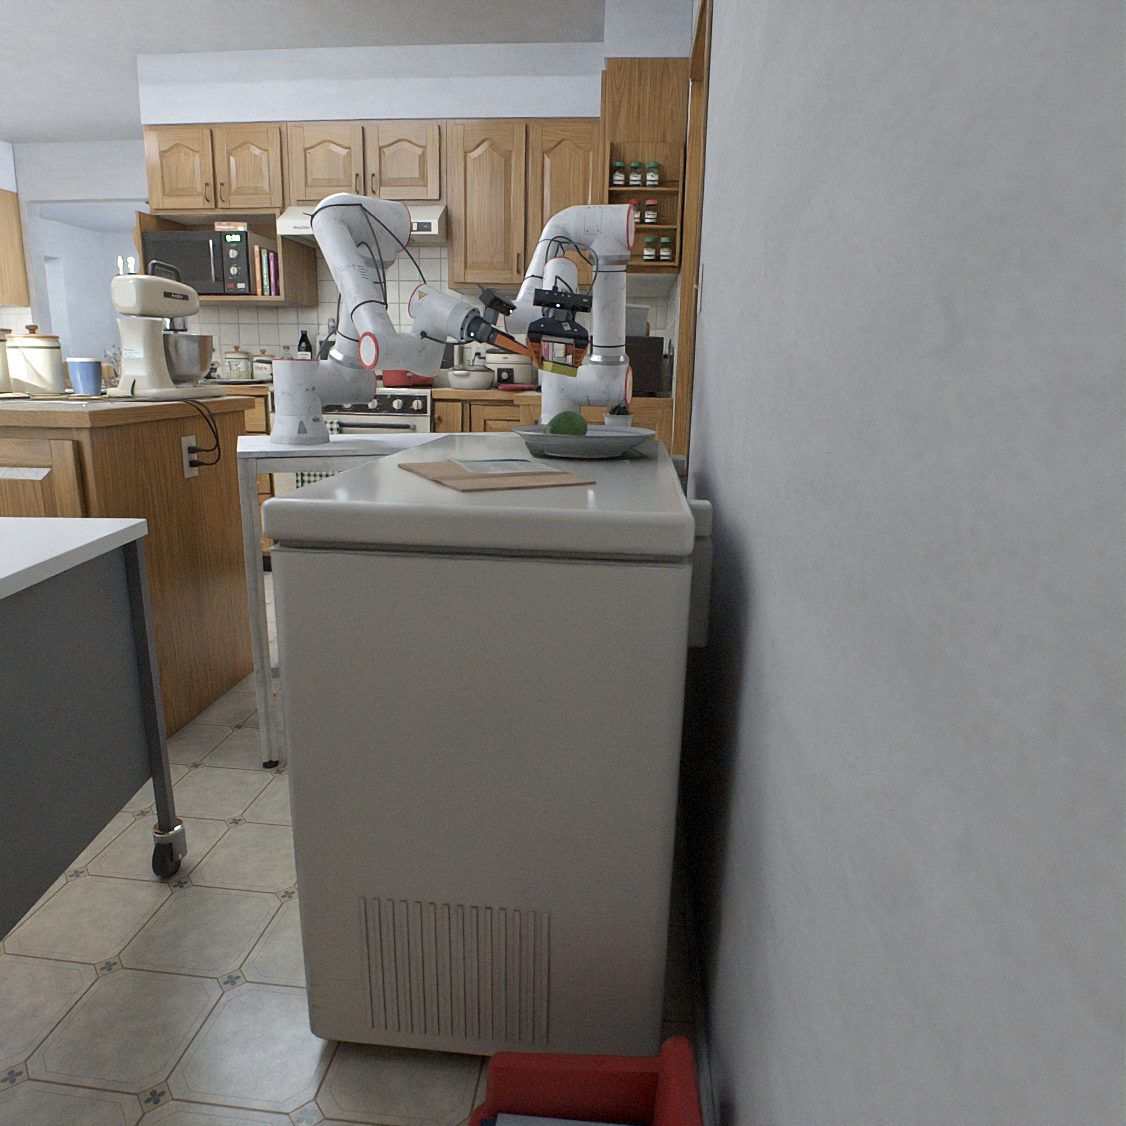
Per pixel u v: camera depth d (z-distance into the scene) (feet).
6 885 3.572
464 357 13.310
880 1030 1.370
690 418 6.775
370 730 3.332
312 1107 3.538
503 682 3.224
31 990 4.134
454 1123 3.485
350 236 5.713
